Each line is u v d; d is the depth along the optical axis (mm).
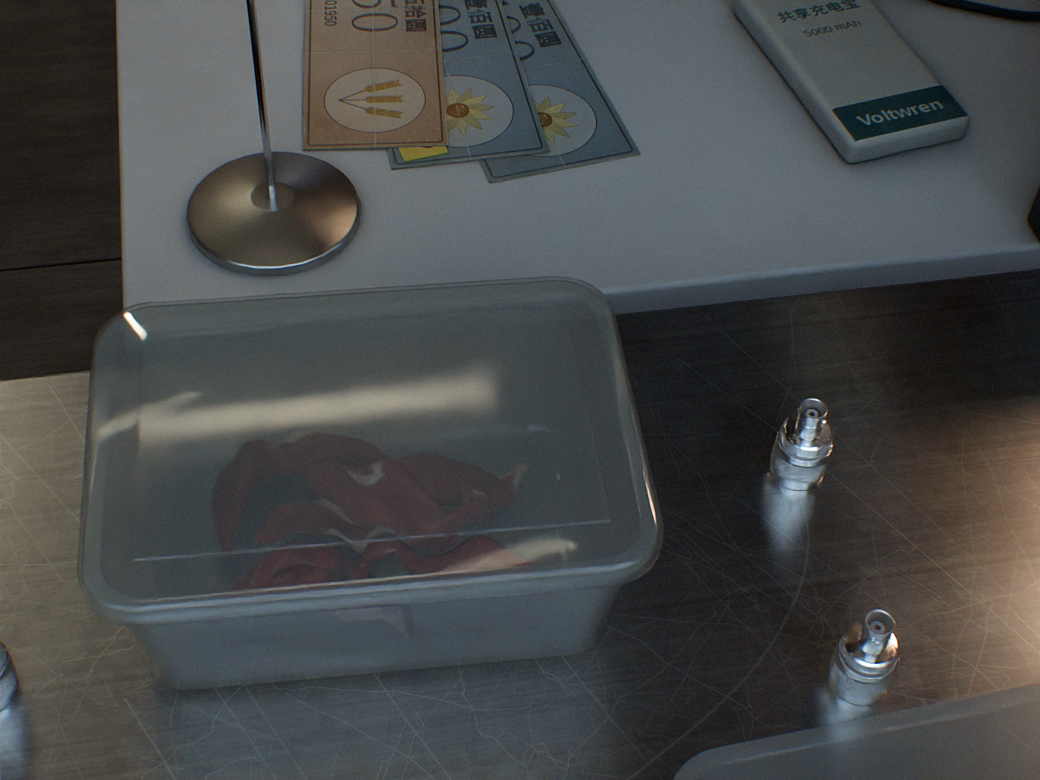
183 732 490
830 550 546
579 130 765
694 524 551
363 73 786
